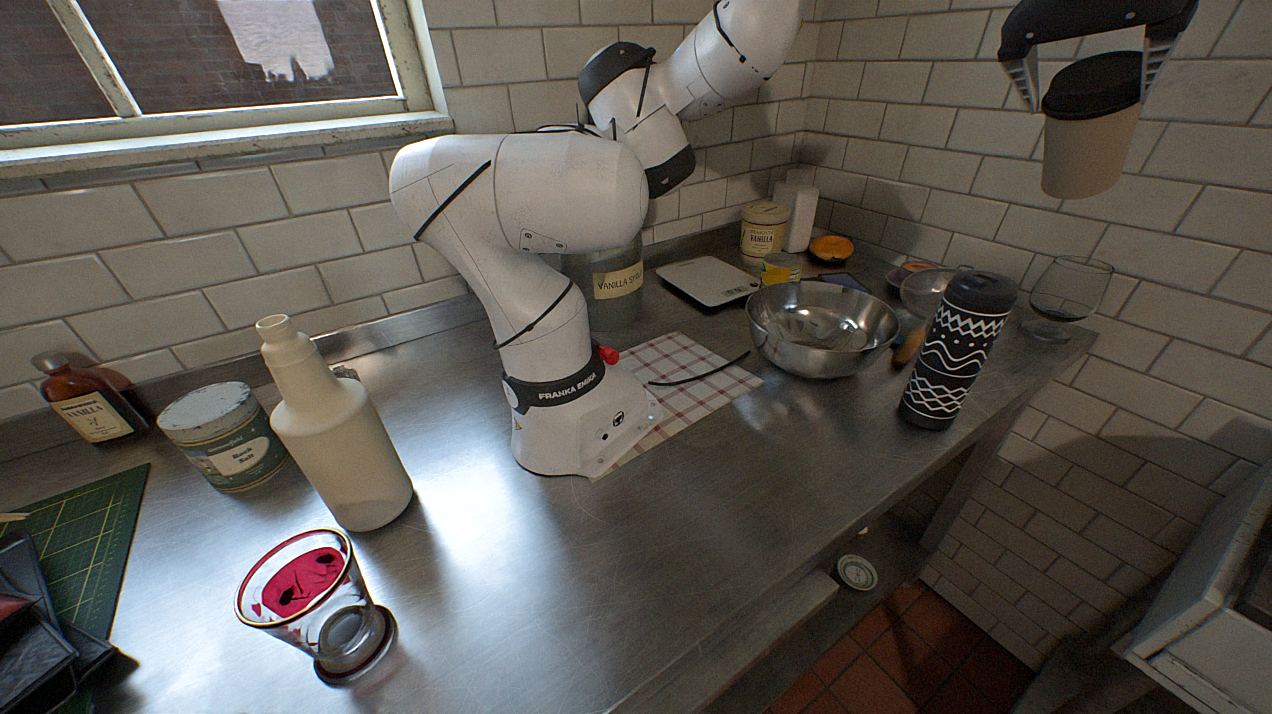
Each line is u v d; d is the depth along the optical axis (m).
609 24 0.807
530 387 0.511
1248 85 0.606
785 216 1.031
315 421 0.425
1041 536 1.022
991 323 0.520
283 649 0.420
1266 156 0.613
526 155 0.388
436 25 0.676
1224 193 0.652
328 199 0.706
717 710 0.943
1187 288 0.713
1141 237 0.736
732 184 1.139
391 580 0.472
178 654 0.420
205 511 0.554
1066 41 0.734
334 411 0.434
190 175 0.612
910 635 1.230
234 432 0.542
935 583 1.315
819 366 0.652
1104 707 0.622
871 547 1.232
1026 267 0.880
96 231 0.589
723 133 1.051
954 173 0.928
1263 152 0.614
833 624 1.073
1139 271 0.751
